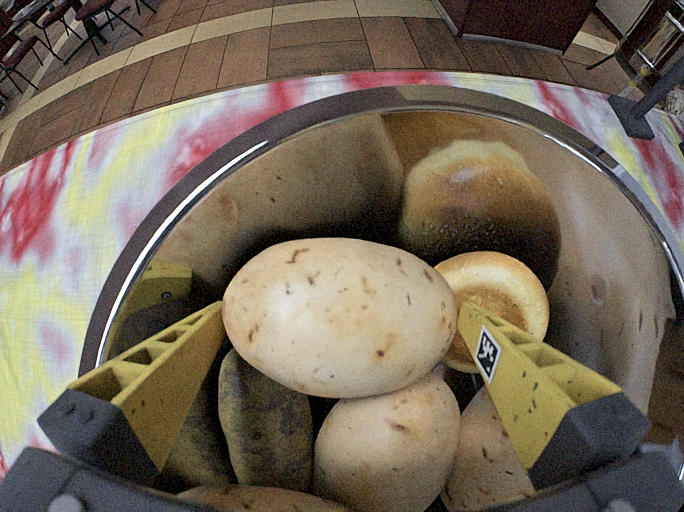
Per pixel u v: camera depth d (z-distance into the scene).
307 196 0.124
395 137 0.111
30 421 0.154
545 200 0.120
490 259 0.126
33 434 0.151
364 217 0.147
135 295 0.084
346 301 0.085
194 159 0.222
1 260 0.204
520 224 0.137
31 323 0.183
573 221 0.117
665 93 0.166
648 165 0.215
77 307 0.188
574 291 0.132
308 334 0.082
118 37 1.785
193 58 1.552
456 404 0.117
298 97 0.237
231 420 0.105
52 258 0.202
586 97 0.241
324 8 1.660
